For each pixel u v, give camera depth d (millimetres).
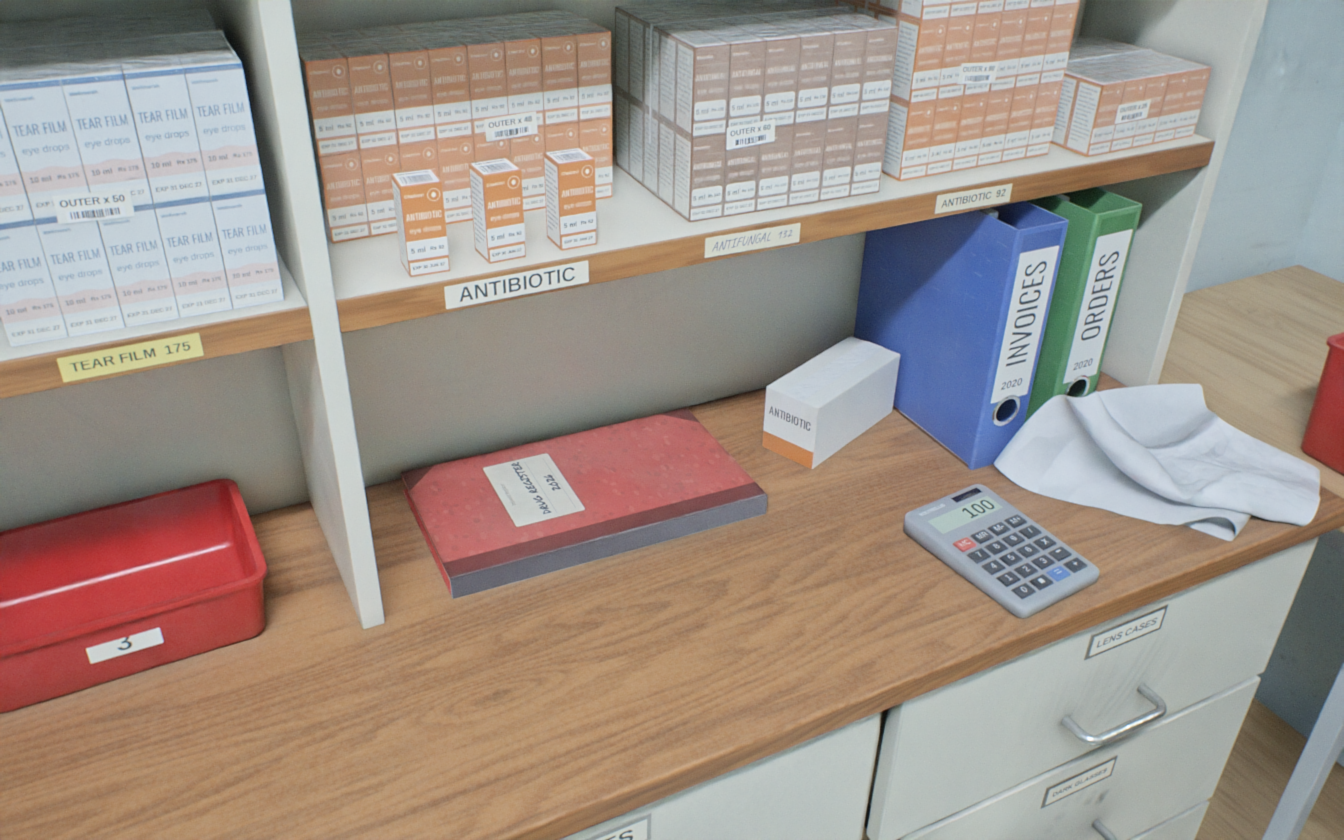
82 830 733
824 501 1060
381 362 1015
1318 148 1545
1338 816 1633
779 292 1188
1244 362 1362
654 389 1174
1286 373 1340
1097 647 992
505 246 809
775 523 1029
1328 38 1443
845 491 1074
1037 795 1082
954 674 888
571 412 1139
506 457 1075
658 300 1121
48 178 655
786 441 1112
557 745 801
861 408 1139
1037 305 1032
